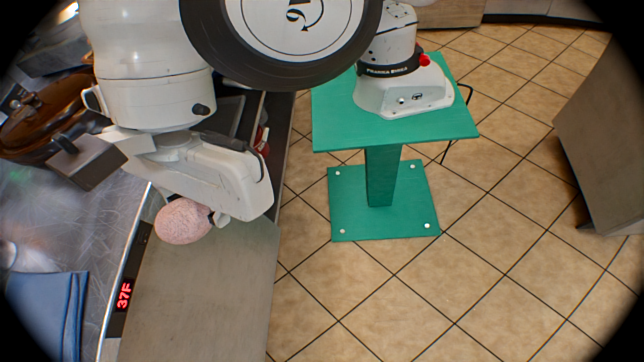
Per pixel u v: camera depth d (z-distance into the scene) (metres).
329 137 0.635
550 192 1.226
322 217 1.331
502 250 1.136
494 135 1.423
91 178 0.196
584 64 1.595
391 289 1.128
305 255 1.251
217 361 0.652
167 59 0.192
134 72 0.186
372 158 0.881
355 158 1.474
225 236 0.739
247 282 0.857
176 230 0.302
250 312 0.865
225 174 0.233
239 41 0.124
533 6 1.663
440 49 1.822
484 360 0.942
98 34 0.169
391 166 0.935
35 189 0.492
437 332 1.020
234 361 0.736
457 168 1.359
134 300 0.429
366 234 1.246
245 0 0.112
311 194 1.403
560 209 1.179
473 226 1.206
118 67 0.184
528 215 1.191
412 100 0.621
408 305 1.087
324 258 1.232
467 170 1.346
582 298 0.984
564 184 1.233
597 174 0.989
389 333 1.045
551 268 1.065
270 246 1.066
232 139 0.227
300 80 0.154
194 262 0.601
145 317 0.448
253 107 1.073
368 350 1.024
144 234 0.424
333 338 1.064
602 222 0.961
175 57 0.195
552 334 0.941
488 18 1.880
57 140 0.183
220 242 0.712
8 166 0.548
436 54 0.728
